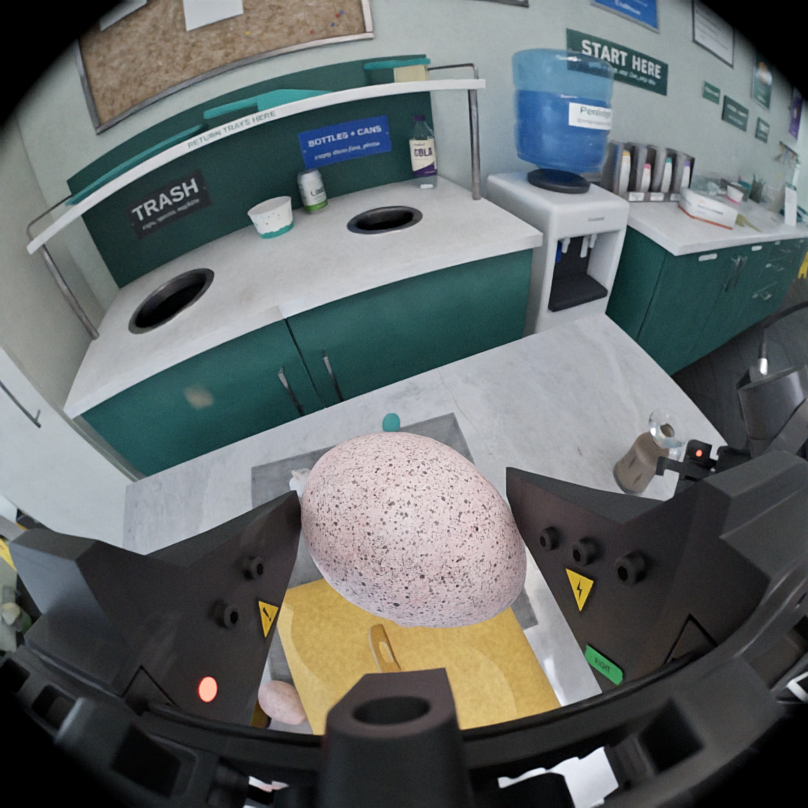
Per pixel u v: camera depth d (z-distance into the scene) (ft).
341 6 1.602
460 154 3.183
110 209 2.112
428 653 0.987
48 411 1.763
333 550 0.282
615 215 2.545
